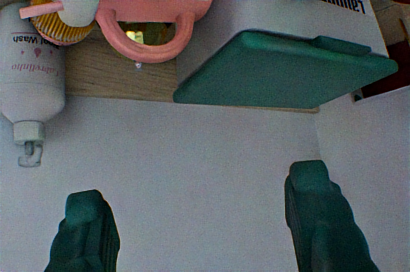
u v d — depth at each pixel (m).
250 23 0.241
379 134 0.530
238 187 0.521
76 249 0.126
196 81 0.296
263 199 0.540
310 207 0.129
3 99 0.306
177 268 0.444
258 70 0.277
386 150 0.519
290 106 0.393
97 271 0.121
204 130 0.511
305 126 0.626
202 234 0.473
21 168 0.374
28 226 0.364
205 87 0.304
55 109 0.338
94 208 0.141
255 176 0.541
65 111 0.414
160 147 0.469
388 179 0.514
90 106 0.431
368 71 0.301
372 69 0.296
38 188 0.379
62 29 0.293
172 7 0.262
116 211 0.420
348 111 0.581
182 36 0.267
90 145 0.421
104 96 0.433
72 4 0.225
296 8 0.264
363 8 0.308
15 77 0.311
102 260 0.121
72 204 0.141
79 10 0.229
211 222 0.485
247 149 0.545
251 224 0.519
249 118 0.560
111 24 0.243
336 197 0.135
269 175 0.557
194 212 0.474
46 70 0.329
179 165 0.478
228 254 0.487
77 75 0.412
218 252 0.480
